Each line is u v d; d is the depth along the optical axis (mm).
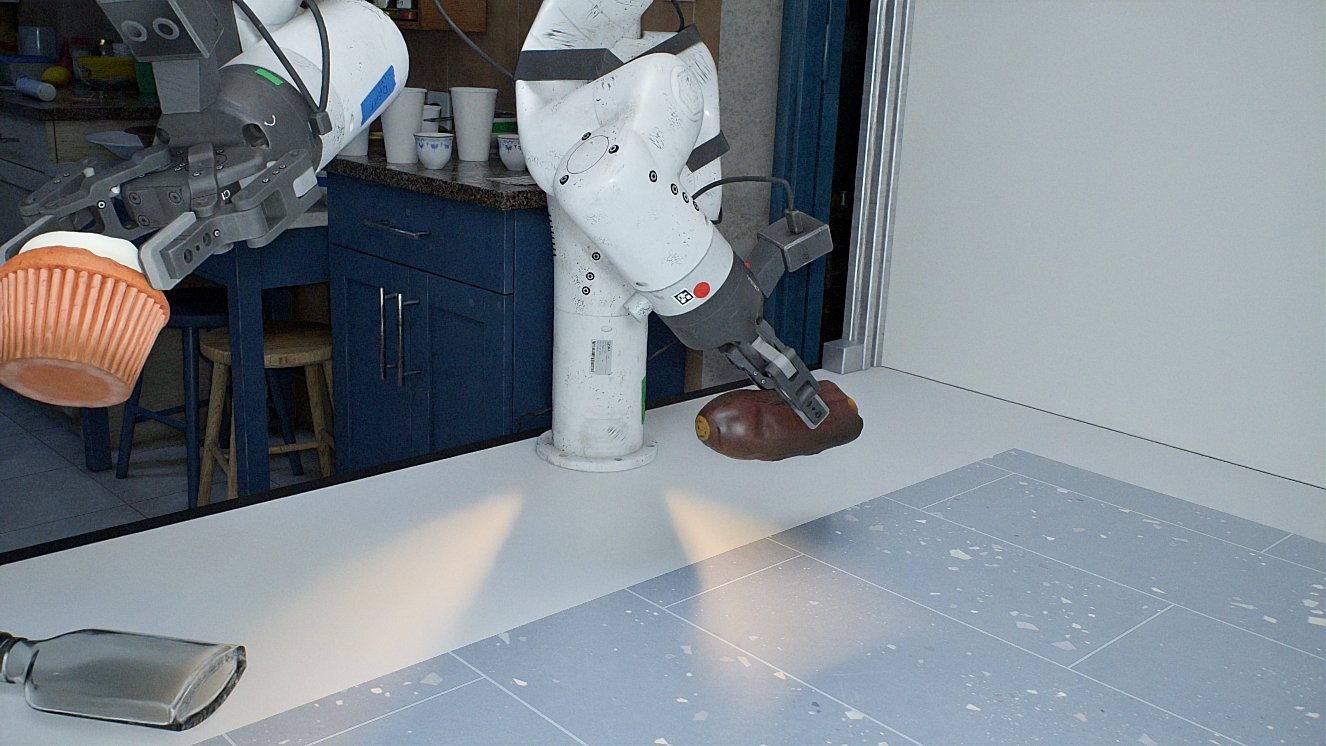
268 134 649
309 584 978
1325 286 1250
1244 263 1304
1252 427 1324
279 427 3467
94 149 3109
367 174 2226
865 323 1630
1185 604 1002
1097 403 1450
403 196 2190
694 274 895
